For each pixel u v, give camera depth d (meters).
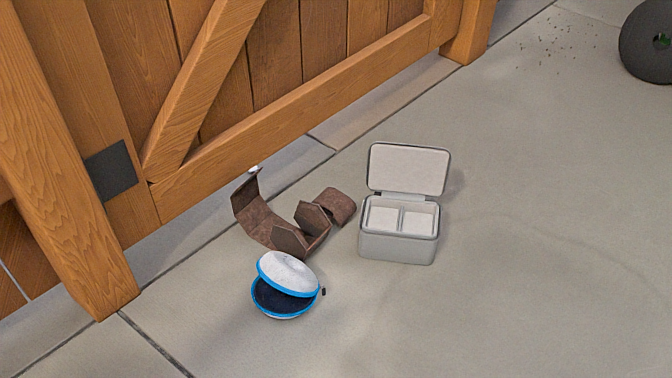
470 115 1.286
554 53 1.445
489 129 1.254
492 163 1.184
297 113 1.080
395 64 1.236
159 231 1.069
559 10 1.583
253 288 0.946
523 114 1.288
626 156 1.195
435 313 0.949
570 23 1.538
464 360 0.893
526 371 0.881
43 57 0.672
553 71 1.395
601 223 1.075
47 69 0.683
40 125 0.676
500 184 1.144
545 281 0.990
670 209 1.097
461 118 1.280
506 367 0.885
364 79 1.181
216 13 0.828
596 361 0.891
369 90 1.217
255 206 1.061
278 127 1.061
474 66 1.411
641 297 0.967
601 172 1.165
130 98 0.820
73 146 0.723
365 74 1.174
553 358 0.895
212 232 1.067
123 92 0.806
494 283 0.988
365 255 1.016
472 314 0.948
